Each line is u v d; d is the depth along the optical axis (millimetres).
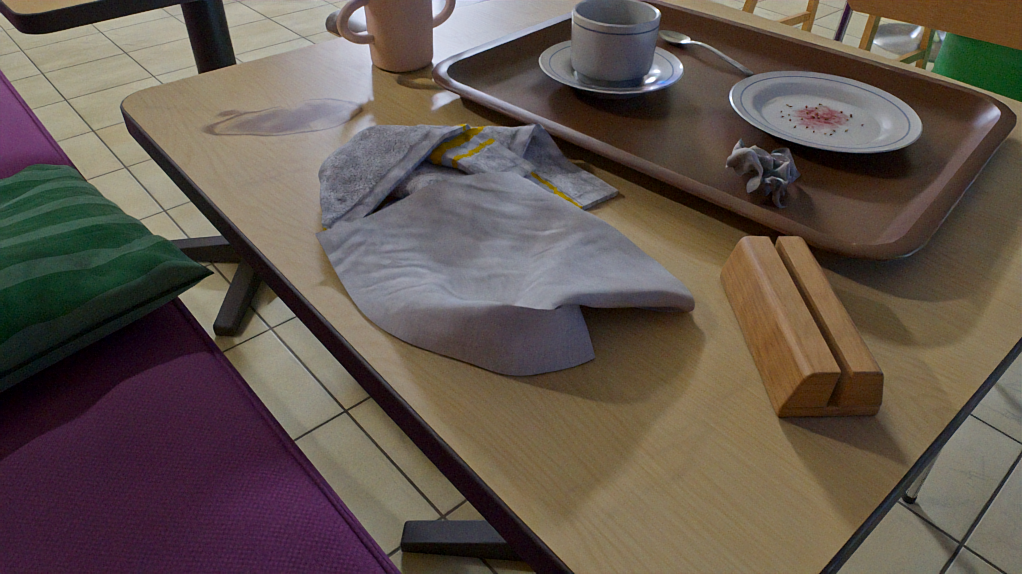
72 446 699
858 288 460
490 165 530
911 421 374
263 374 1401
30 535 626
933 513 1179
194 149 588
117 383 760
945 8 1166
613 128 621
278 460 701
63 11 866
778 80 675
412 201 497
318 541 629
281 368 1415
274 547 620
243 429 729
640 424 370
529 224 485
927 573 1094
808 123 623
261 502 654
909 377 399
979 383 396
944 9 1167
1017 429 1322
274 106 653
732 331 426
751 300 418
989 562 1109
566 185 541
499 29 820
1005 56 1936
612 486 340
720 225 514
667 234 504
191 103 656
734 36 782
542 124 585
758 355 398
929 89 674
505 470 346
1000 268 480
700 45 752
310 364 1425
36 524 634
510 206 496
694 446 359
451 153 526
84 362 790
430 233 483
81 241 798
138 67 2576
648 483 341
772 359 385
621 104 659
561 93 676
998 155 607
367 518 1157
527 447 357
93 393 750
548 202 496
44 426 718
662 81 659
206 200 531
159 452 699
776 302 396
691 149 594
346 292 448
